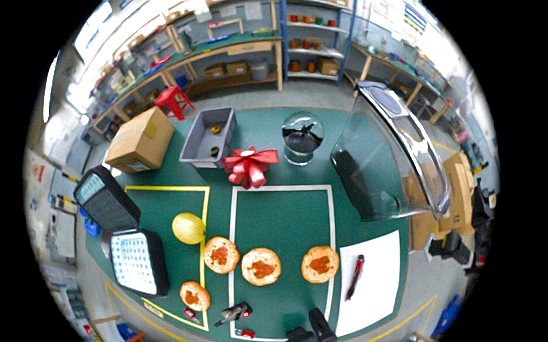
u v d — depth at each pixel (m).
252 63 1.287
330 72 1.403
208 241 0.305
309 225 0.307
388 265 0.226
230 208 0.343
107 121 2.000
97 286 0.731
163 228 0.340
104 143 2.090
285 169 0.364
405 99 1.452
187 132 0.462
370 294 0.206
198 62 1.576
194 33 1.058
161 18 0.600
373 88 0.151
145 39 0.798
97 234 0.337
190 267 0.294
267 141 0.402
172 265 0.298
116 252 0.280
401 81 1.248
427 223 0.503
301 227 0.308
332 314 0.209
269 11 0.847
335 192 0.326
